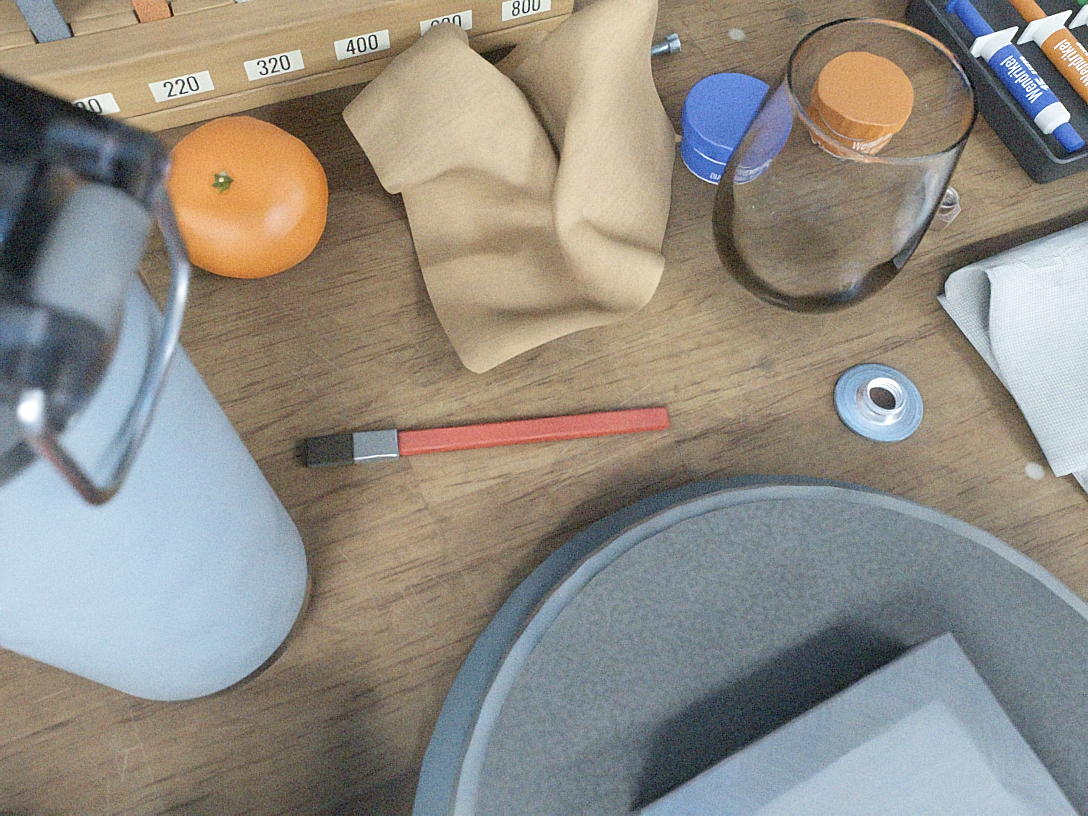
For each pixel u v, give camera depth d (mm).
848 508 318
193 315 390
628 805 271
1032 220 446
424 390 382
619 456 376
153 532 194
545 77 399
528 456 373
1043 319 404
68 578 182
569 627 292
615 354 397
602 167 382
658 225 412
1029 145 450
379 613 341
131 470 175
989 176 456
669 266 419
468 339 369
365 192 424
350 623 339
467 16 441
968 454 388
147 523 190
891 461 384
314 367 383
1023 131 450
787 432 386
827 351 405
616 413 378
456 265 403
